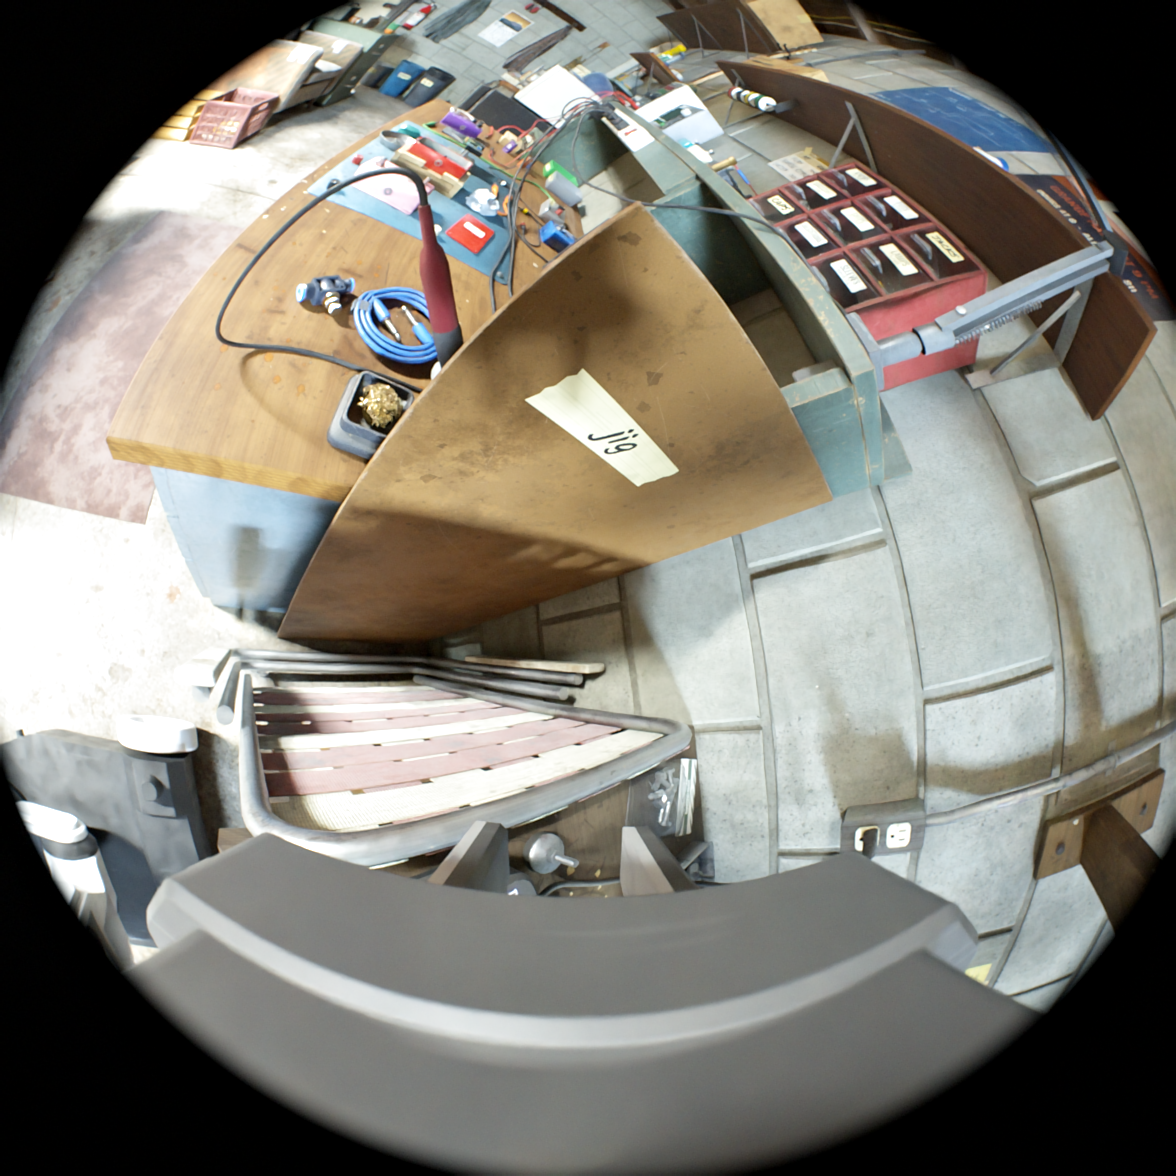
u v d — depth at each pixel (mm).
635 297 143
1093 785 130
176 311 128
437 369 253
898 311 236
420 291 360
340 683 817
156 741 309
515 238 553
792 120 397
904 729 342
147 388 121
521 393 196
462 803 248
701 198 331
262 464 211
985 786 251
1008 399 269
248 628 655
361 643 893
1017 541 272
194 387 158
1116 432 144
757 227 247
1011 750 240
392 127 320
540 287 131
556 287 132
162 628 466
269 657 672
